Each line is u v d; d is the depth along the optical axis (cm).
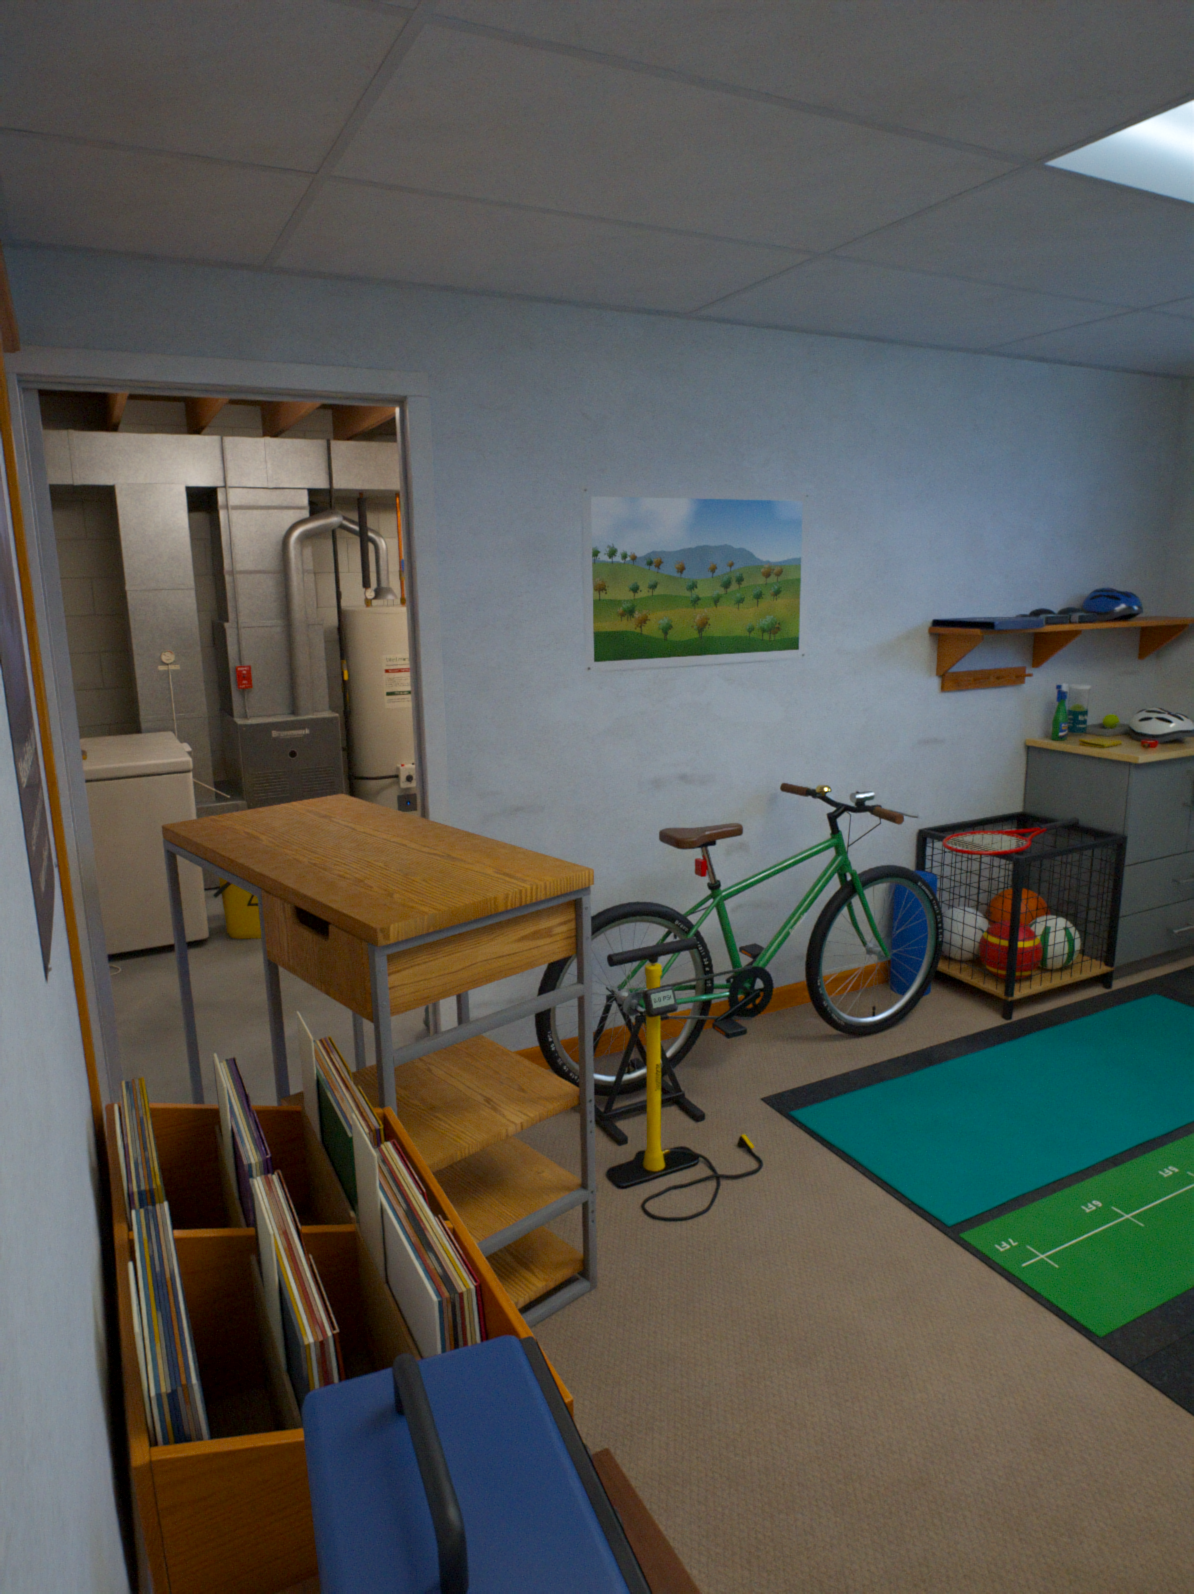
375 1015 174.0
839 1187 257.4
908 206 209.3
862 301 282.7
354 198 199.3
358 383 258.2
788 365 317.5
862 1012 360.4
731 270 252.1
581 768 310.2
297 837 230.0
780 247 234.3
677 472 306.5
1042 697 399.3
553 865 203.6
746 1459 177.7
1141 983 378.3
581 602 299.9
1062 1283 218.7
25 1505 40.8
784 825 351.0
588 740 309.5
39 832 105.9
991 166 188.8
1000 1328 207.4
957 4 133.9
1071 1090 300.5
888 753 367.0
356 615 558.7
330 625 603.3
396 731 571.0
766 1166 267.4
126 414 533.8
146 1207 118.3
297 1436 95.1
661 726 320.6
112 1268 145.7
